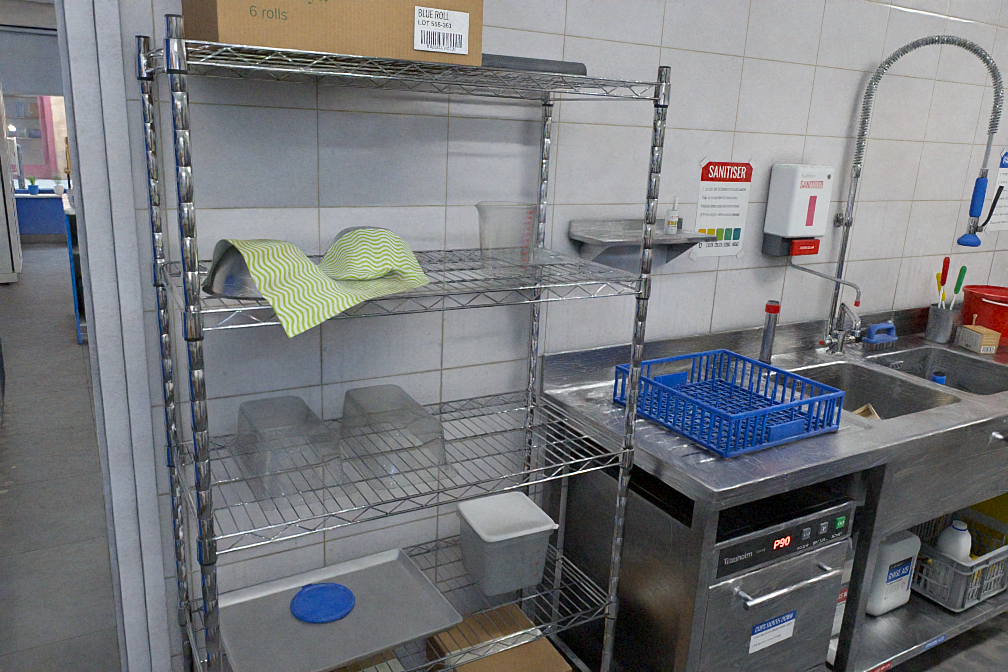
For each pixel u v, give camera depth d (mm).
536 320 1931
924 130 2595
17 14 8169
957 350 2657
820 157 2370
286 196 1587
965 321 2806
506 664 1849
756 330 2401
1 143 6427
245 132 1515
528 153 1848
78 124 1371
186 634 1673
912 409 2285
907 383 2294
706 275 2253
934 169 2678
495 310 1915
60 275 7208
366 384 1788
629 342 2168
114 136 1394
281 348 1664
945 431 1895
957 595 2332
